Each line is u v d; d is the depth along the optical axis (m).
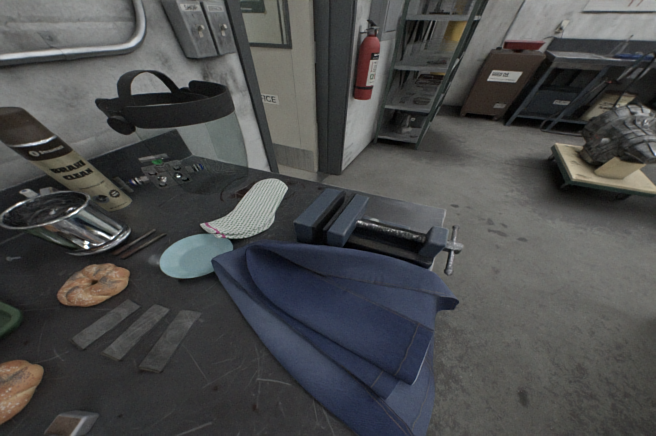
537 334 1.076
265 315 0.319
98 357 0.284
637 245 1.503
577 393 0.908
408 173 2.169
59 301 0.338
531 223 1.655
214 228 0.415
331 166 2.064
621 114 1.834
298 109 1.659
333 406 0.244
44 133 0.352
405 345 0.286
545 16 2.708
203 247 0.414
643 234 1.580
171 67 0.556
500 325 1.106
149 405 0.249
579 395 0.904
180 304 0.336
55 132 0.433
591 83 2.513
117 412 0.245
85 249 0.366
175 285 0.359
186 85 0.604
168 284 0.361
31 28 0.362
